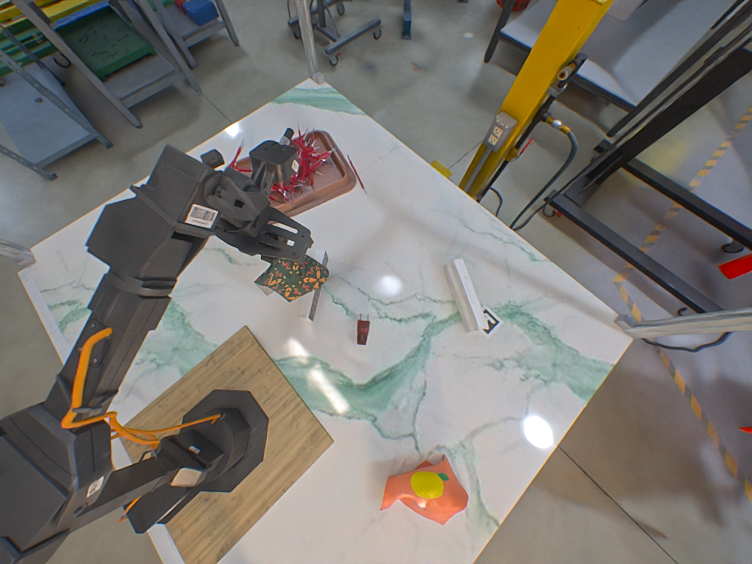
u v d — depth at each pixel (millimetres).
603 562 1091
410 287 724
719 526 1129
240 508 553
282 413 613
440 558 532
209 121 1930
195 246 234
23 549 194
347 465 586
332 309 704
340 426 612
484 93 2011
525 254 755
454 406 624
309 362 660
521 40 1857
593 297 711
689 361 1354
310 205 807
